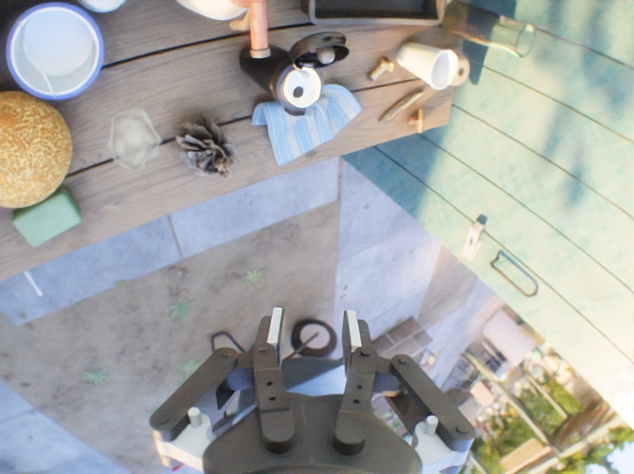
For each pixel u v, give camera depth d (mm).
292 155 748
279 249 2130
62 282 1490
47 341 1618
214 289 2046
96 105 493
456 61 671
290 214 2007
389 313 3484
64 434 2100
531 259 965
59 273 1457
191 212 1663
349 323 208
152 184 625
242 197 1769
